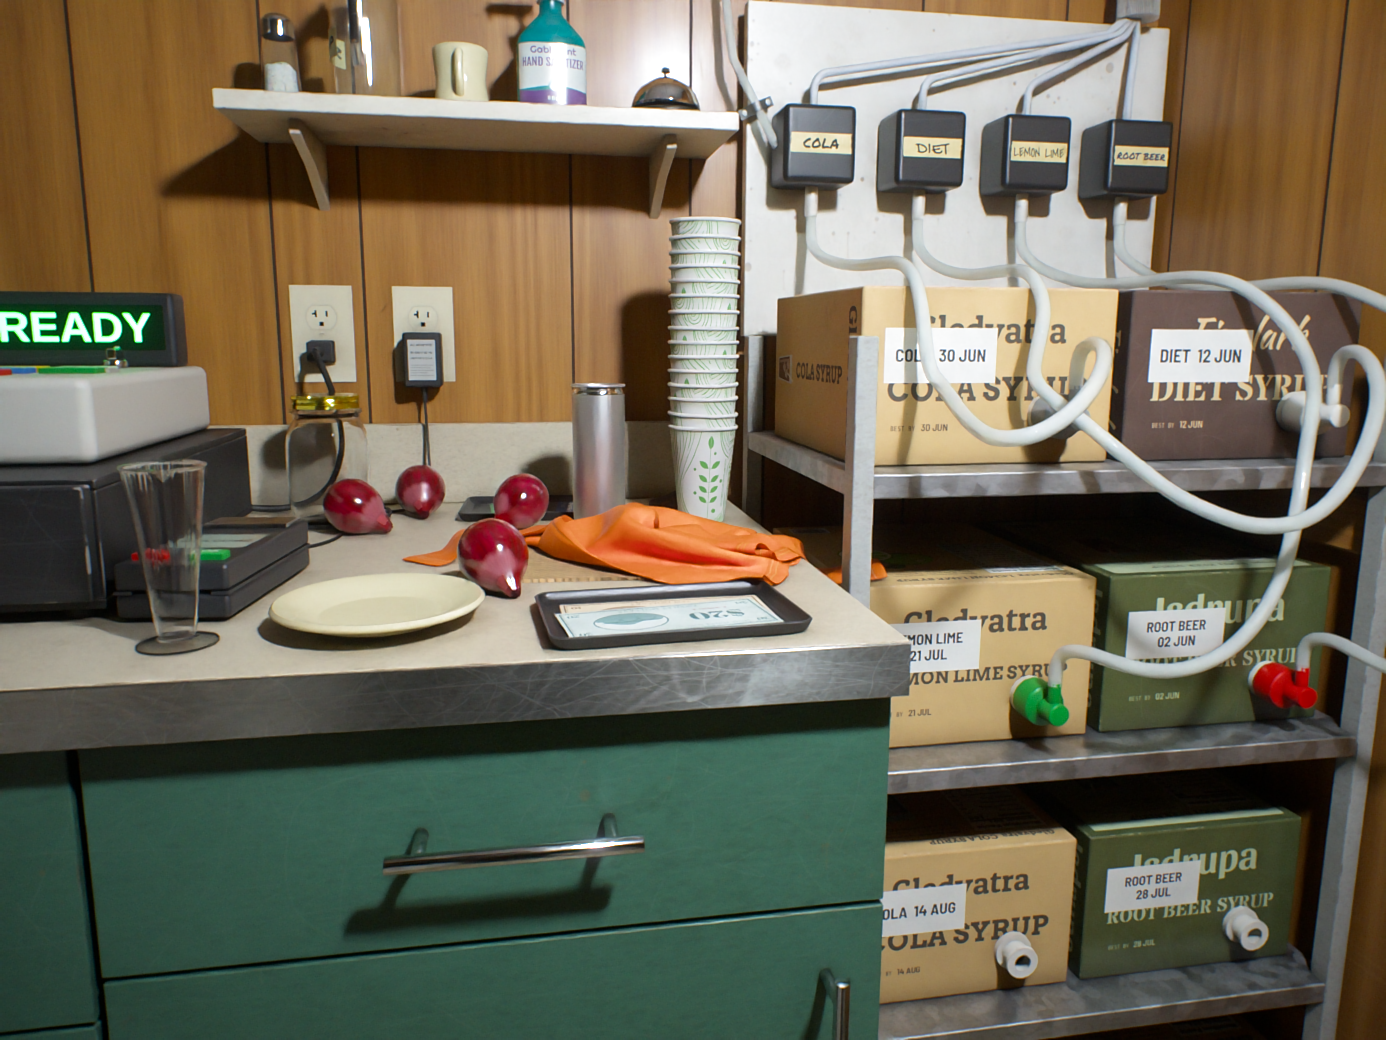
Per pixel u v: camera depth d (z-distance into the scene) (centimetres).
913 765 91.9
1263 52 113.0
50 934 62.8
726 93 122.7
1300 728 101.1
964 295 89.2
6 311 96.0
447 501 122.8
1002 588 94.8
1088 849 101.9
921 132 116.8
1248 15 115.2
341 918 66.1
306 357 118.6
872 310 87.9
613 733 67.4
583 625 69.4
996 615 95.2
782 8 118.2
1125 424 94.3
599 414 103.7
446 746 65.4
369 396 121.1
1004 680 96.5
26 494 68.0
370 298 119.2
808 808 71.0
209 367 117.3
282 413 119.6
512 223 120.7
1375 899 100.9
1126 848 102.4
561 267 122.6
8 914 62.1
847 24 119.9
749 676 65.9
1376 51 98.3
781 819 70.8
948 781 91.6
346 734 64.1
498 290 121.7
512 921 68.4
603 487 105.1
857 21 120.0
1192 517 127.0
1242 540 118.3
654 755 68.2
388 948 67.1
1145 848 102.9
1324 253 105.3
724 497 110.8
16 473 72.9
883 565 101.1
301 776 64.0
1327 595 101.7
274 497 119.0
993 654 95.8
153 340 98.8
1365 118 99.8
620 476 106.3
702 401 106.4
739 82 122.8
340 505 100.2
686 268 104.7
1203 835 103.9
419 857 62.2
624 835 68.8
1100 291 91.5
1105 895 102.9
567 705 64.0
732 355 107.2
